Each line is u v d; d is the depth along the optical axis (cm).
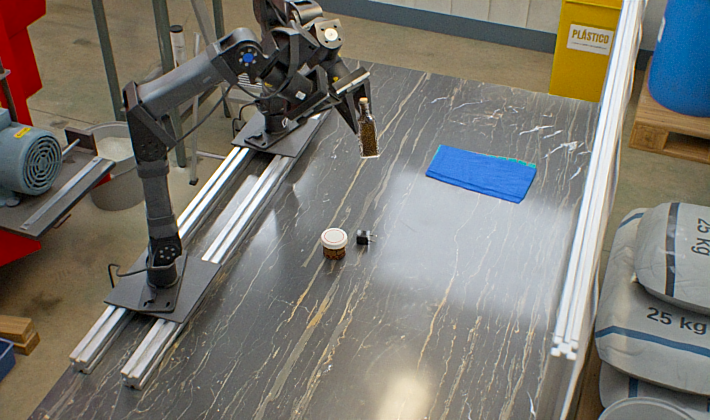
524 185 214.5
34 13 293.9
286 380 165.7
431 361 169.9
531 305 182.5
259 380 165.7
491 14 424.5
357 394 163.2
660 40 350.0
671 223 232.5
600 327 227.9
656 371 215.6
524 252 195.9
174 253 171.5
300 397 162.5
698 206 240.7
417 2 435.8
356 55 420.5
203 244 196.9
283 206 208.3
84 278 293.9
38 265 298.8
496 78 404.2
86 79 399.6
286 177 217.6
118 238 310.6
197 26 443.2
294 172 219.3
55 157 253.6
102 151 318.9
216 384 164.8
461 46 429.0
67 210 251.0
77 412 159.2
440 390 164.2
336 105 178.5
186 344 172.8
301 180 216.7
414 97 248.9
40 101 383.9
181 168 344.9
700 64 336.7
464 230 201.8
